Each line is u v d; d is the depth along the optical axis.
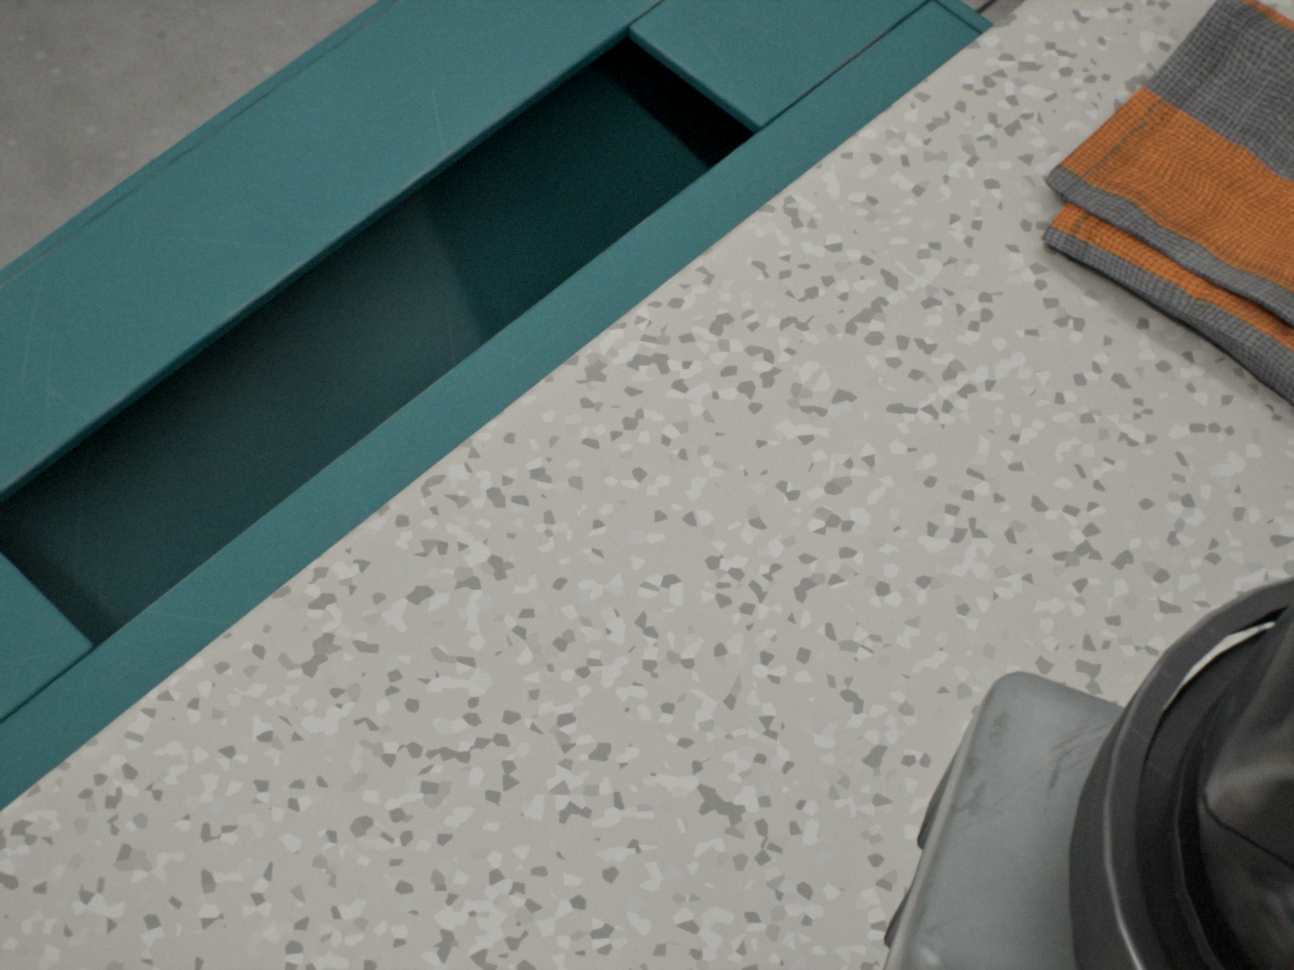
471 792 0.449
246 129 0.609
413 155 0.605
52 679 0.540
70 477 0.638
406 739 0.454
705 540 0.474
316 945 0.435
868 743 0.455
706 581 0.470
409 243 0.675
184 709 0.456
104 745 0.453
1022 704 0.298
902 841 0.446
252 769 0.451
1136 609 0.468
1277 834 0.244
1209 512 0.478
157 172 0.604
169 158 0.606
